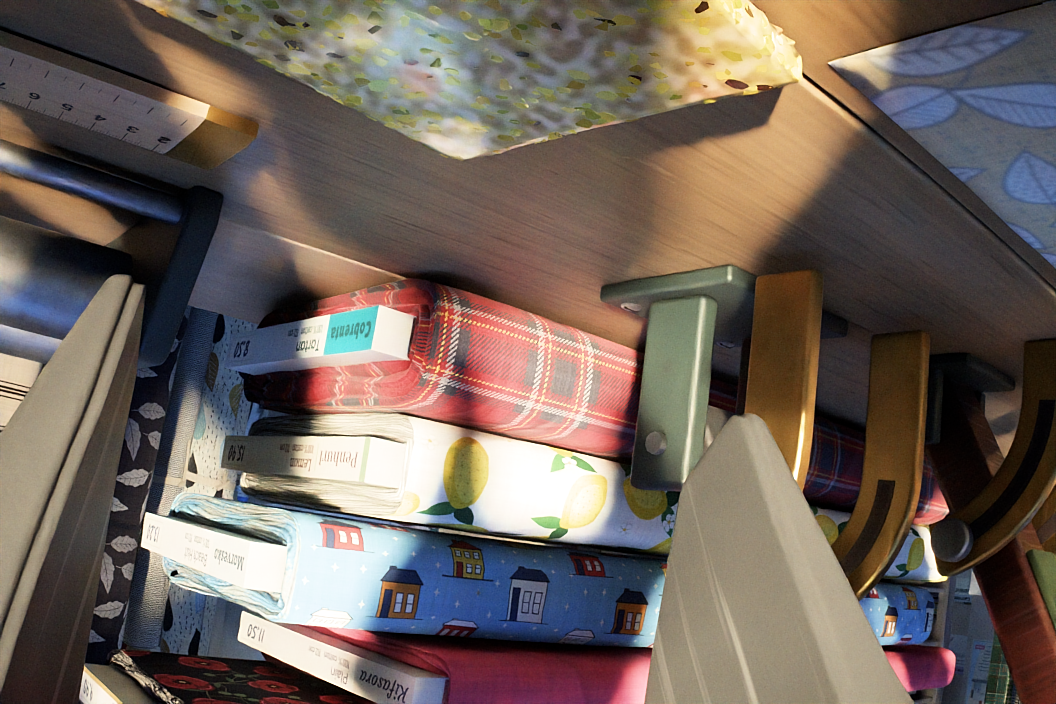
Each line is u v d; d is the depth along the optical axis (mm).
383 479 367
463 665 366
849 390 497
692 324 330
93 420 57
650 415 335
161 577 1701
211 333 1767
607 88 187
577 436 423
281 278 419
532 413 398
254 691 397
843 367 446
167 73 222
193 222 303
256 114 243
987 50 163
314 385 427
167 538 422
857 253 288
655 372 338
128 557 1521
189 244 305
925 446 402
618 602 442
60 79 216
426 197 292
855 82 186
